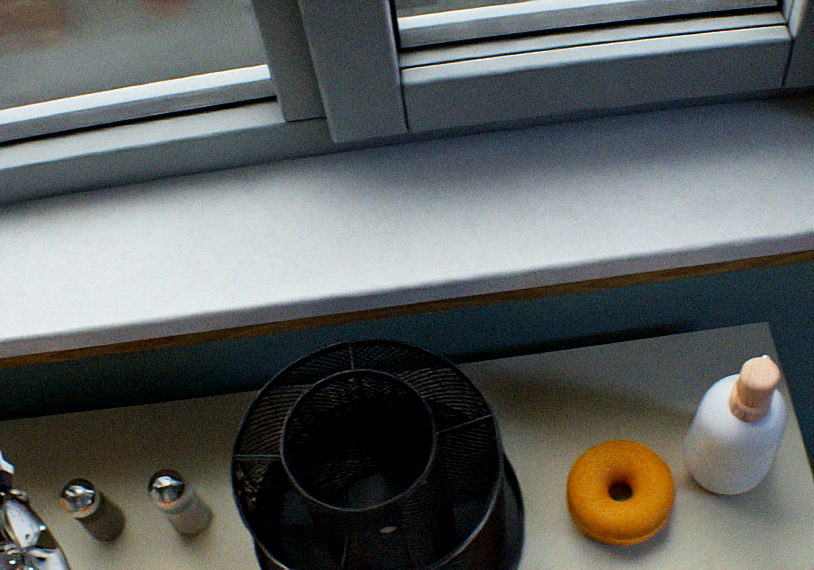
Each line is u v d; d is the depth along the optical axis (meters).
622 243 0.842
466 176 0.891
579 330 1.055
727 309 1.050
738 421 0.814
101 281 0.871
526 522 0.919
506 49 0.829
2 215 0.920
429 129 0.867
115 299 0.860
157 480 0.877
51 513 0.963
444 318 1.008
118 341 0.866
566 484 0.934
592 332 1.061
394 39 0.824
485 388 0.991
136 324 0.848
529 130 0.911
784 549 0.880
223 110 0.891
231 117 0.885
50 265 0.885
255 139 0.888
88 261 0.883
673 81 0.843
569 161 0.890
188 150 0.890
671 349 0.993
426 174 0.896
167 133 0.884
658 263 0.846
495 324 1.027
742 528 0.894
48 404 1.081
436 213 0.874
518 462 0.949
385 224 0.873
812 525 0.888
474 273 0.841
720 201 0.854
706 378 0.974
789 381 1.219
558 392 0.982
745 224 0.840
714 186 0.863
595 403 0.972
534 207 0.868
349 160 0.912
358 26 0.760
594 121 0.910
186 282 0.862
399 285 0.842
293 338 1.012
